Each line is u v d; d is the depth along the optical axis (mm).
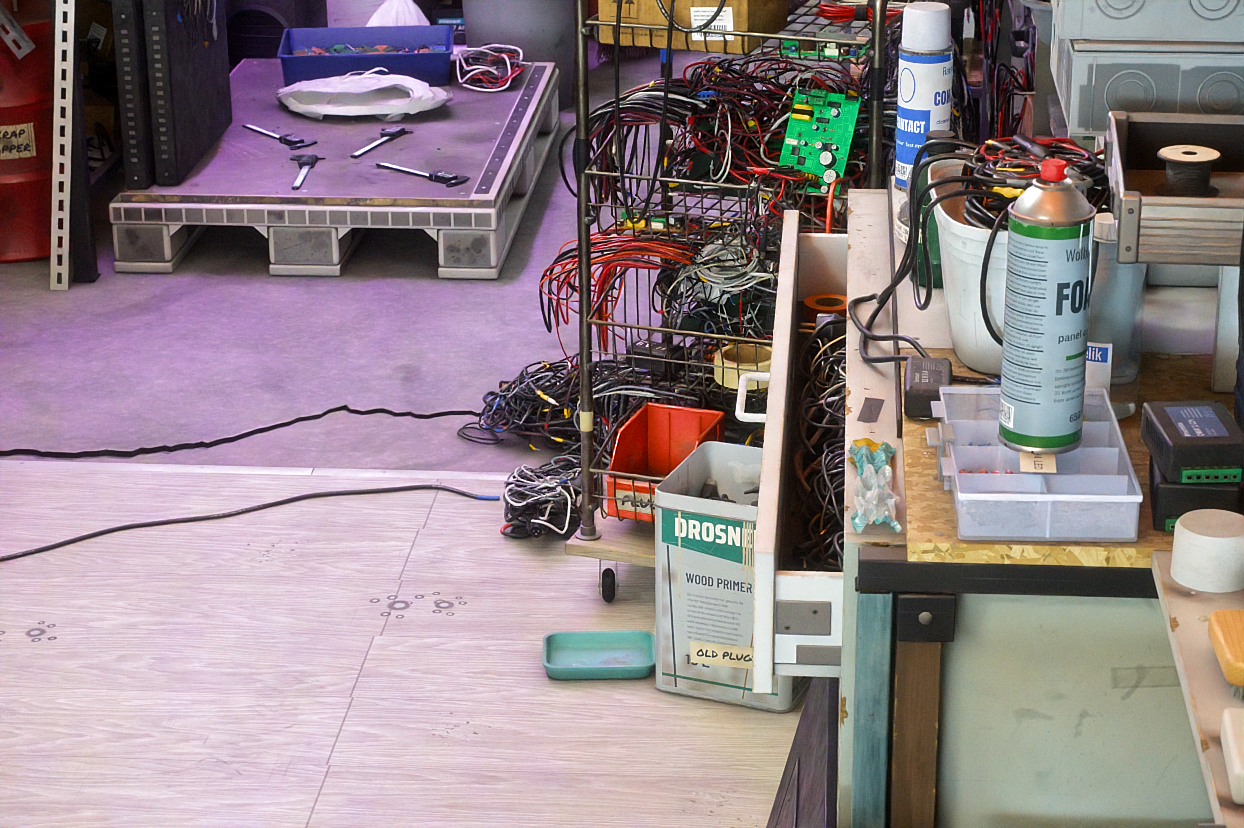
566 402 4416
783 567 2504
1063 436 2241
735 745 3482
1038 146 2600
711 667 3583
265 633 3809
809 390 2846
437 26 6363
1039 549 2180
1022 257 2192
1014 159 2581
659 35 3564
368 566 4025
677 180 3602
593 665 3698
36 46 5332
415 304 5189
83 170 5252
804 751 2717
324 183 5393
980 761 2301
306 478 4356
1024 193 2198
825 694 2664
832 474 2578
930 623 2215
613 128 3958
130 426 4584
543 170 6081
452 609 3880
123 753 3475
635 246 3849
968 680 2273
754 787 3376
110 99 6734
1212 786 1804
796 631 2300
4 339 5015
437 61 6113
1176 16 2401
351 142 5689
